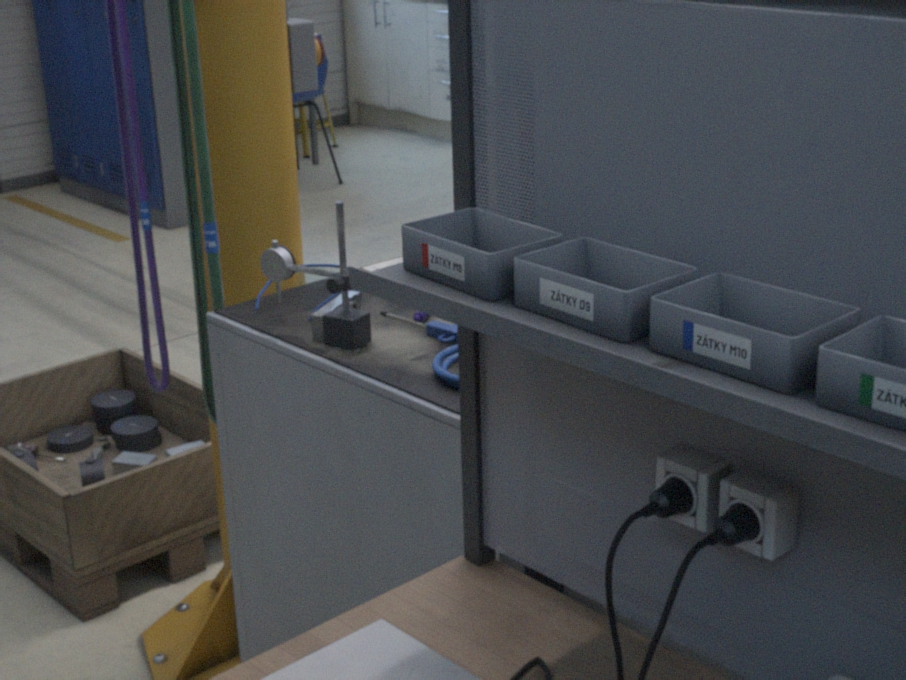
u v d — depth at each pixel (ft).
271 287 8.900
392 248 19.935
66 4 21.682
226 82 8.369
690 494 4.381
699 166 4.246
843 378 3.382
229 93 8.395
